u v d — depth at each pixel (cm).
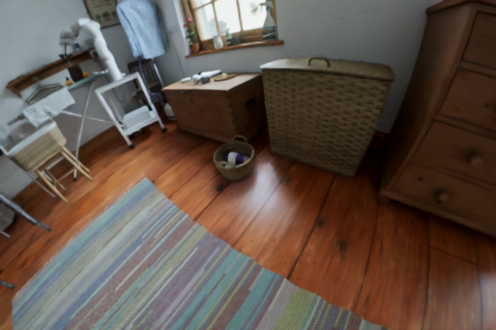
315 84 66.6
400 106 75.5
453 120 33.5
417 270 45.3
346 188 83.7
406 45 56.1
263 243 69.3
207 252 68.7
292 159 108.6
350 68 55.3
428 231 54.7
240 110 106.7
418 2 41.2
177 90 119.2
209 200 92.6
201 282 58.6
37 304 44.6
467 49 22.0
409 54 57.6
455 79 27.9
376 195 76.3
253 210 83.5
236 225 78.2
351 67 55.9
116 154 157.3
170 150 141.8
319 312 44.8
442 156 41.3
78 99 144.5
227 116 106.0
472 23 17.9
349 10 61.9
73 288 54.6
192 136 154.8
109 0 124.8
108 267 64.5
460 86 27.8
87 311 47.1
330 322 41.5
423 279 42.0
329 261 58.1
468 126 30.9
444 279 38.7
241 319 47.0
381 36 61.0
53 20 91.4
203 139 146.7
